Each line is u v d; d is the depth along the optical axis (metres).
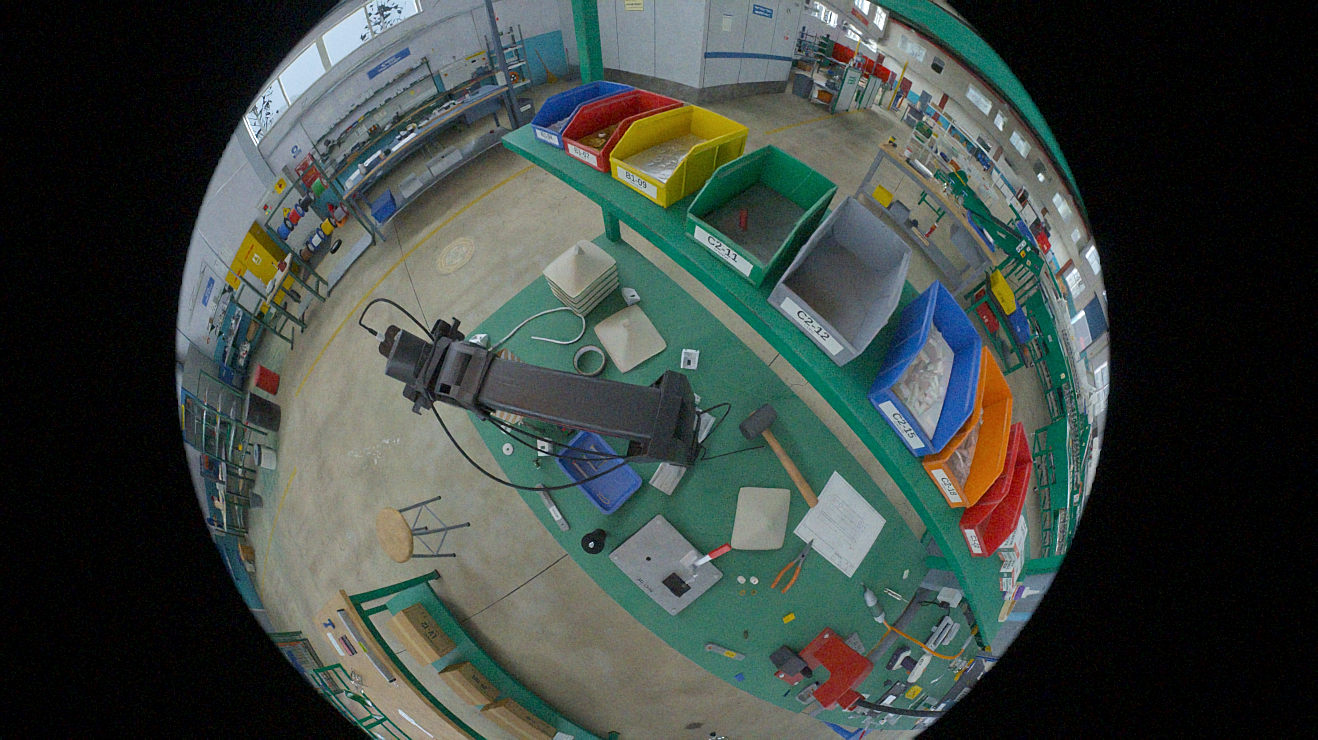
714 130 0.343
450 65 2.303
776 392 0.759
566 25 2.799
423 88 2.366
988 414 0.194
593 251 0.781
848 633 0.453
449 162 2.351
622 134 0.326
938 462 0.185
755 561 0.595
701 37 2.044
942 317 0.229
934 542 0.986
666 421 0.265
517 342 0.828
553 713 0.710
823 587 0.541
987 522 0.149
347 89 1.199
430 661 0.657
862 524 0.600
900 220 2.042
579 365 0.798
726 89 3.073
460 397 0.260
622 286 0.890
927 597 0.427
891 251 0.251
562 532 0.636
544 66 3.468
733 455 0.702
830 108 3.469
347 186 1.487
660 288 0.885
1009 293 1.249
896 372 0.208
